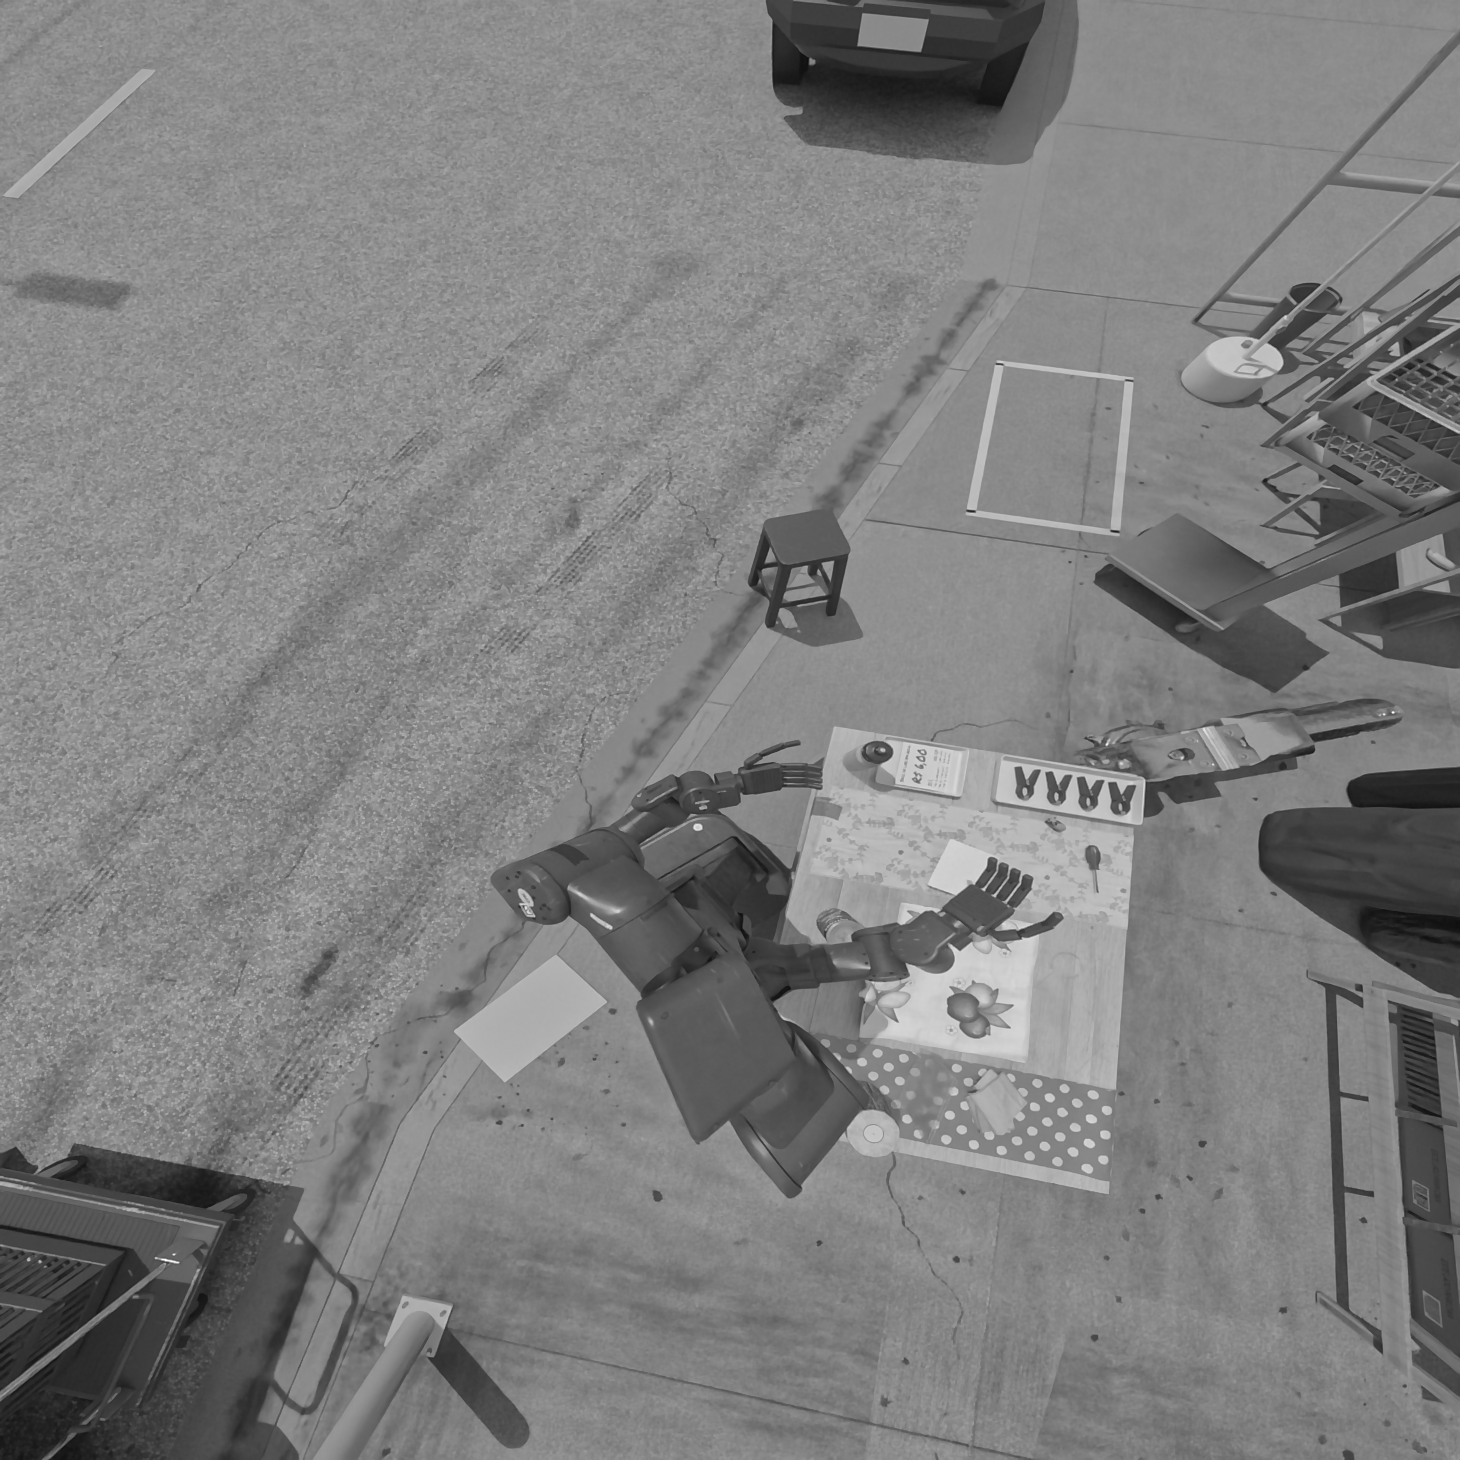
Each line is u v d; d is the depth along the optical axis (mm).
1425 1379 1147
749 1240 1376
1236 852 1677
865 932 713
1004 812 983
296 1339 1314
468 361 2297
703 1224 1386
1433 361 1206
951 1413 1276
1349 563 1362
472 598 1945
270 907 1620
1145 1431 1267
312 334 2342
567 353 2312
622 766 1756
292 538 2021
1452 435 1062
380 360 2297
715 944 447
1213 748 1222
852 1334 1320
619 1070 1491
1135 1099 1473
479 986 1555
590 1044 1510
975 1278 1354
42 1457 1011
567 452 2149
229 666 1861
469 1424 1268
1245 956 1585
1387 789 1616
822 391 2250
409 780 1740
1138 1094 1477
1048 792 986
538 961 1576
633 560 1996
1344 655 1884
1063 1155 821
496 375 2273
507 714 1809
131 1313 1184
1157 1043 1515
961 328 2364
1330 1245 1376
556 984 1551
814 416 2209
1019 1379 1295
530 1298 1339
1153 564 1807
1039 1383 1293
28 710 1809
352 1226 1383
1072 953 910
